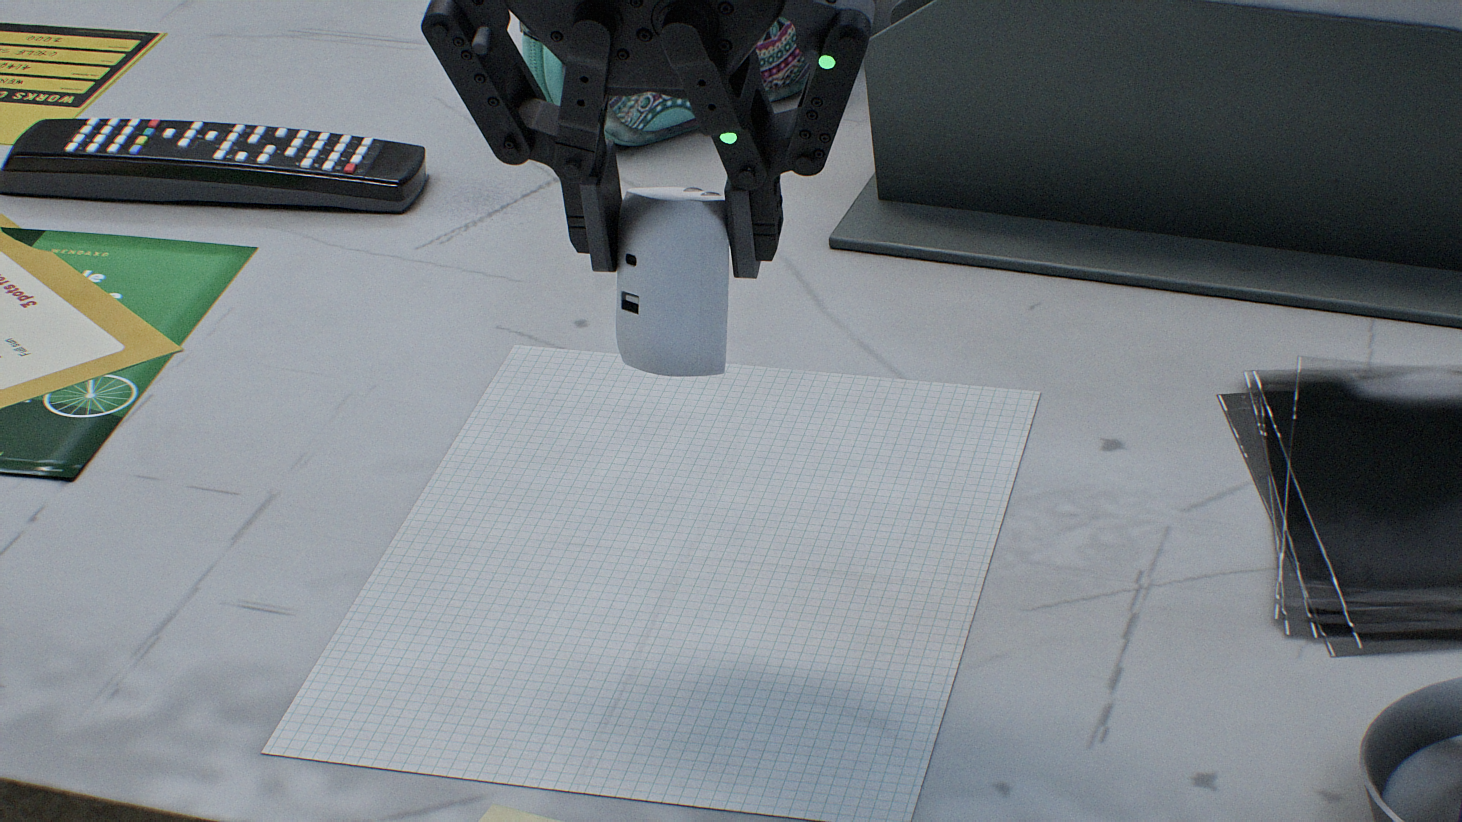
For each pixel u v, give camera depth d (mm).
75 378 1268
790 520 1162
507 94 971
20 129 1497
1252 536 1148
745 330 1299
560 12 942
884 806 1002
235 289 1339
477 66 960
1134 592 1115
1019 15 1301
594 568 1133
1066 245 1352
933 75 1337
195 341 1297
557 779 1018
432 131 1486
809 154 963
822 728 1042
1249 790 1007
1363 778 972
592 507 1172
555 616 1105
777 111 1501
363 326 1307
